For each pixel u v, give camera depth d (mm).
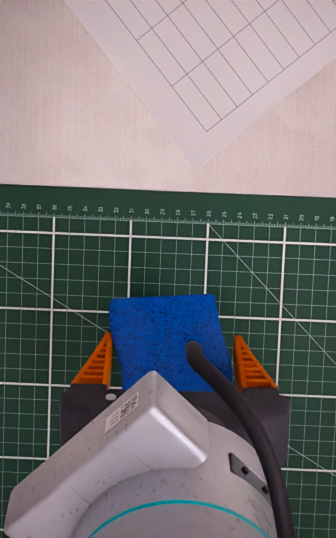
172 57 784
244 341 808
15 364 812
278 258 800
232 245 799
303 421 815
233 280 802
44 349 810
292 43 782
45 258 801
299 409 814
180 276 802
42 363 812
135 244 799
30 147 794
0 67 787
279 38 782
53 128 792
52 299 805
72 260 801
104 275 803
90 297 805
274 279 802
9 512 562
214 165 794
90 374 700
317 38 781
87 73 787
